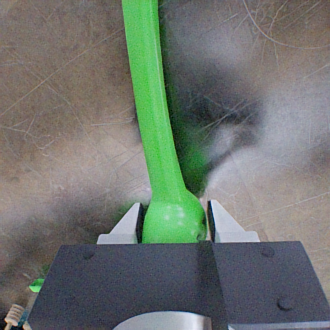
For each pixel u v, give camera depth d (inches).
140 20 5.13
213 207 7.09
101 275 5.17
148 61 5.54
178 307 4.43
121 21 5.86
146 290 4.77
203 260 4.91
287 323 3.95
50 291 5.02
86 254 5.57
